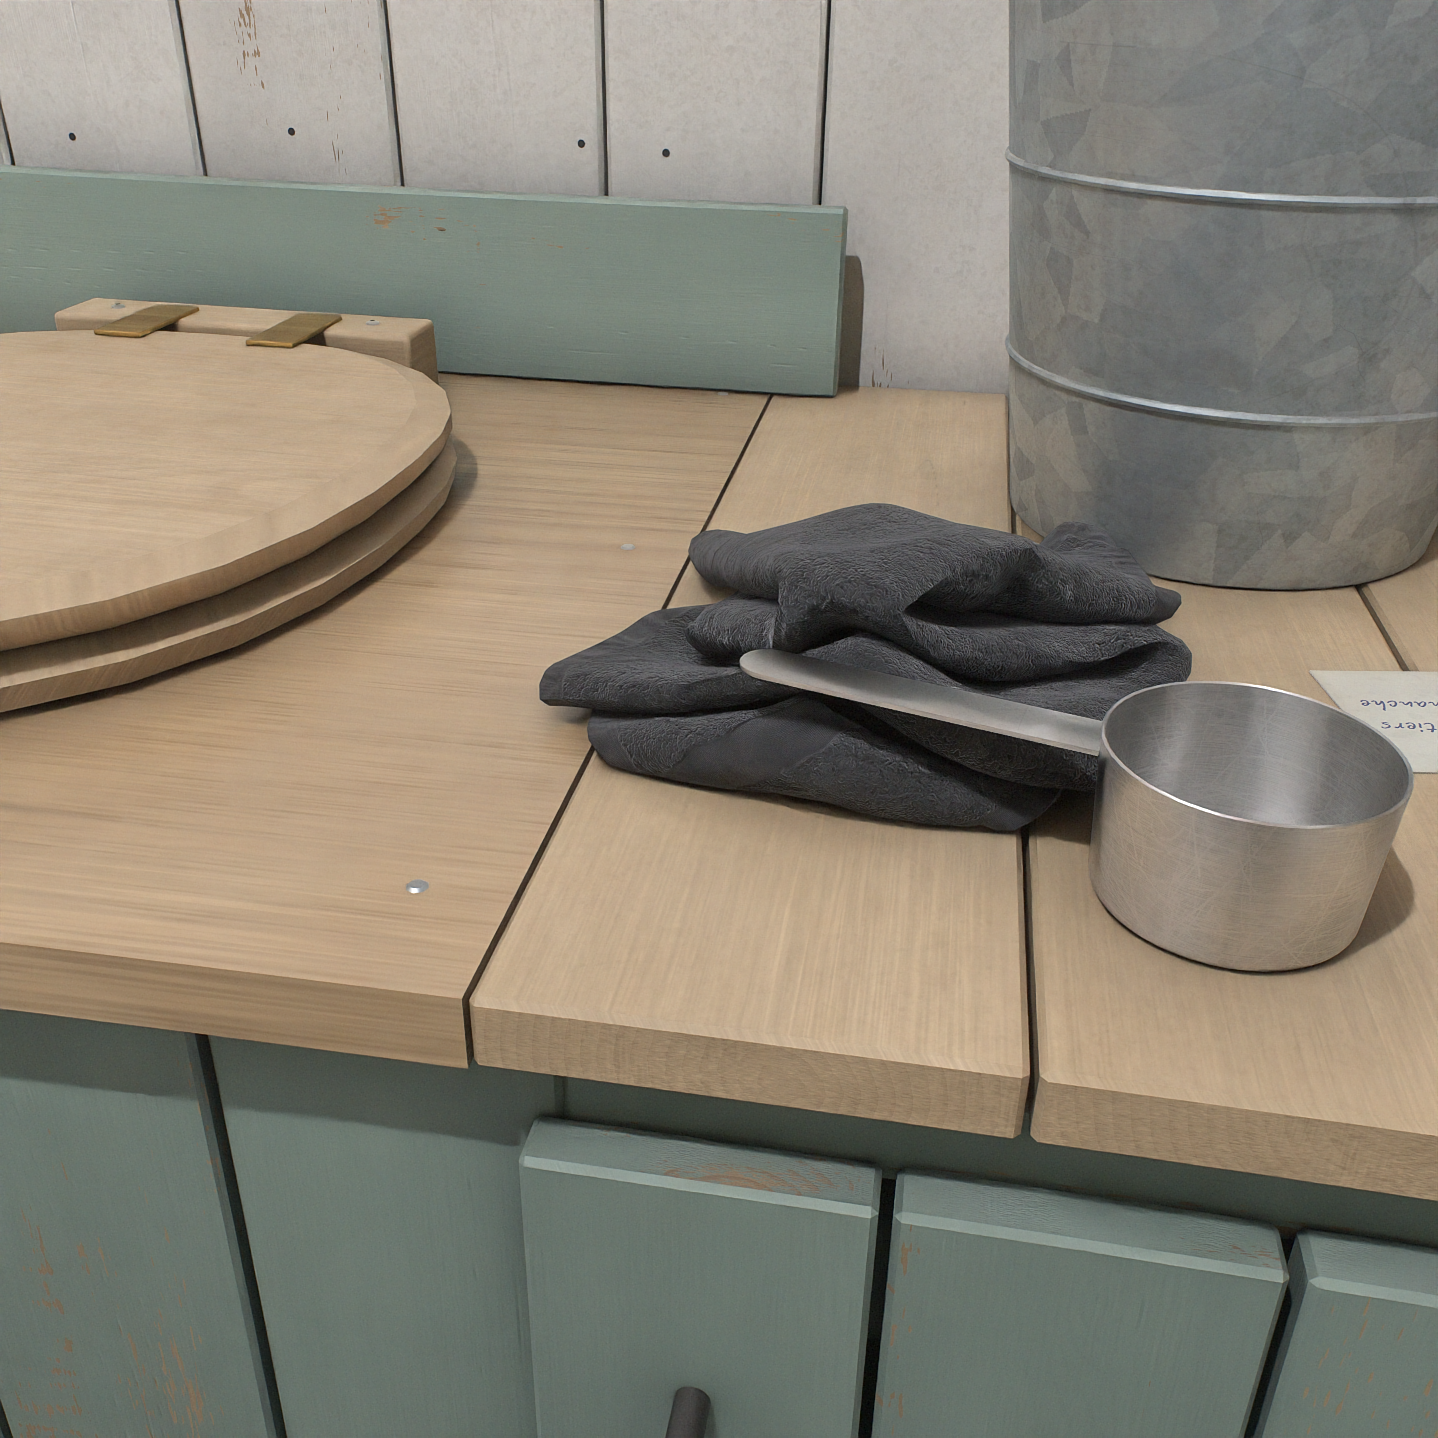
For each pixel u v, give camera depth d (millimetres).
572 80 833
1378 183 505
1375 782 393
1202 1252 357
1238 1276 354
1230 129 508
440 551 632
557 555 630
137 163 903
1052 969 376
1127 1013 361
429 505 645
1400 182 504
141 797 446
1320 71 488
